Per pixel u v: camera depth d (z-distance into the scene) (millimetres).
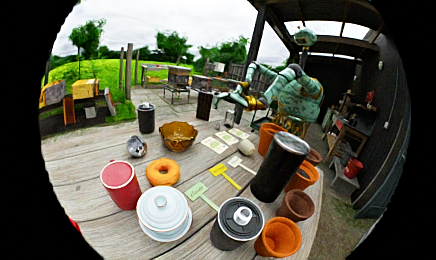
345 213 820
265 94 485
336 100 4211
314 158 444
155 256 124
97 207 152
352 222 649
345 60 2743
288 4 1469
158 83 4971
